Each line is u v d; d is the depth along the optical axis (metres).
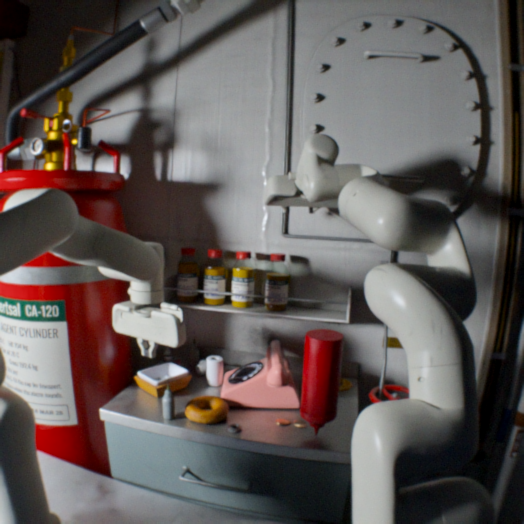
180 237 1.223
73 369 0.930
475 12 0.938
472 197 1.019
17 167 1.341
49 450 0.932
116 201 1.060
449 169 0.998
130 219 1.254
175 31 1.143
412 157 1.017
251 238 1.174
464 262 0.533
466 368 0.415
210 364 1.066
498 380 0.997
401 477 0.372
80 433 0.954
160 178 1.214
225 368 1.204
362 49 1.005
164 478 0.887
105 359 0.994
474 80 0.946
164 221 1.228
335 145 0.811
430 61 0.967
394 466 0.367
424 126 0.998
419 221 0.541
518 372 1.002
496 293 1.005
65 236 0.568
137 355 1.313
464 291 0.509
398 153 1.024
